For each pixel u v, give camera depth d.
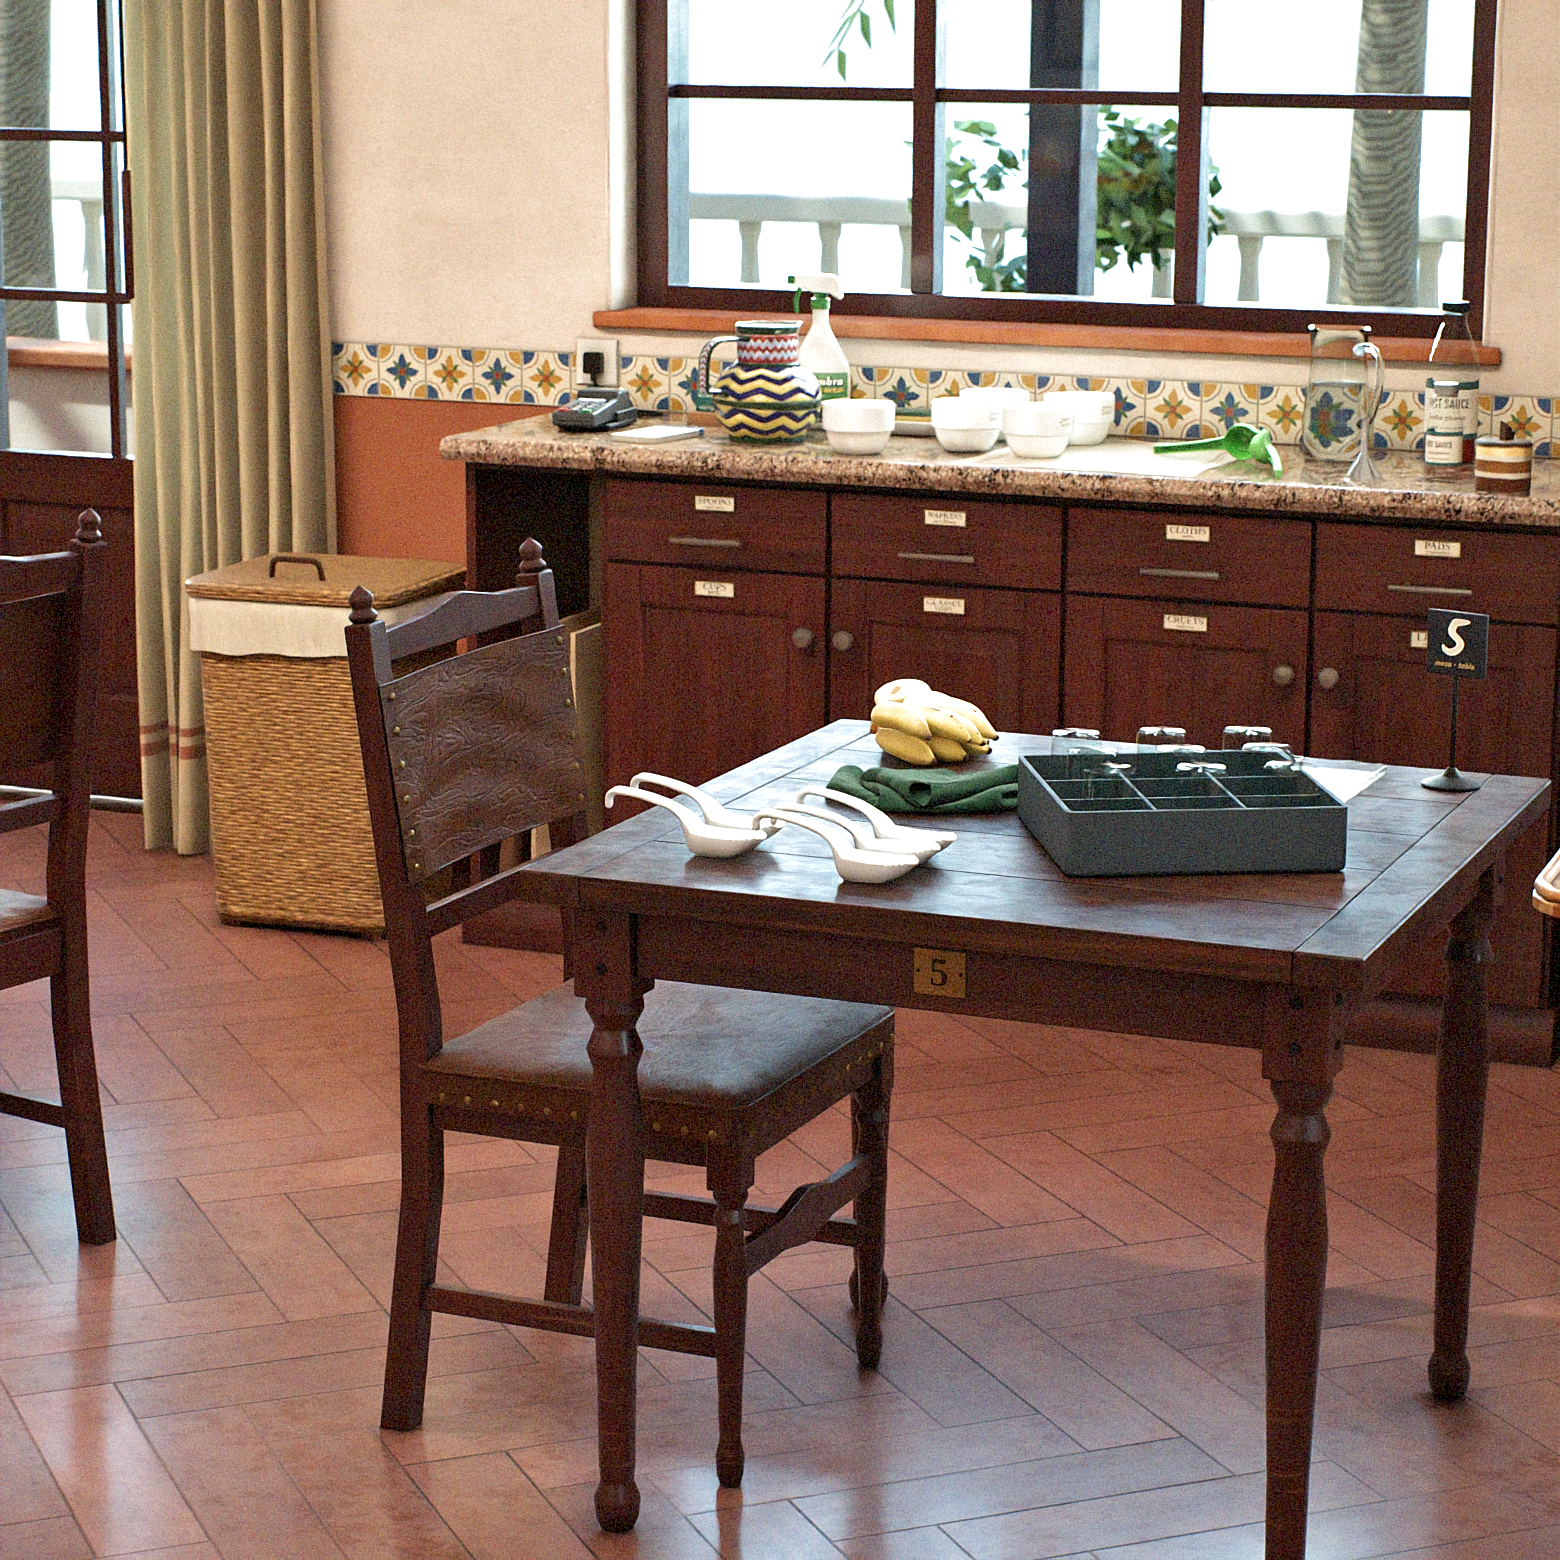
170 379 6.999
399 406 6.923
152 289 6.933
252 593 6.440
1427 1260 4.910
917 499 6.014
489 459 6.281
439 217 6.815
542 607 4.494
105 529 7.513
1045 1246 4.958
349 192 6.878
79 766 4.820
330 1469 4.200
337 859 6.517
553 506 6.636
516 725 4.436
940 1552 3.984
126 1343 4.587
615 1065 3.910
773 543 6.129
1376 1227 5.041
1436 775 4.337
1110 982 3.678
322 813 6.507
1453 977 4.315
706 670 6.223
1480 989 4.314
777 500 6.111
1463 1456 4.252
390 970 6.339
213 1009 6.092
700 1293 4.773
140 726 7.125
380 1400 4.406
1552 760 5.703
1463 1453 4.261
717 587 6.183
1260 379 6.268
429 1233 4.253
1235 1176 5.255
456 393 6.867
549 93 6.680
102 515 7.518
